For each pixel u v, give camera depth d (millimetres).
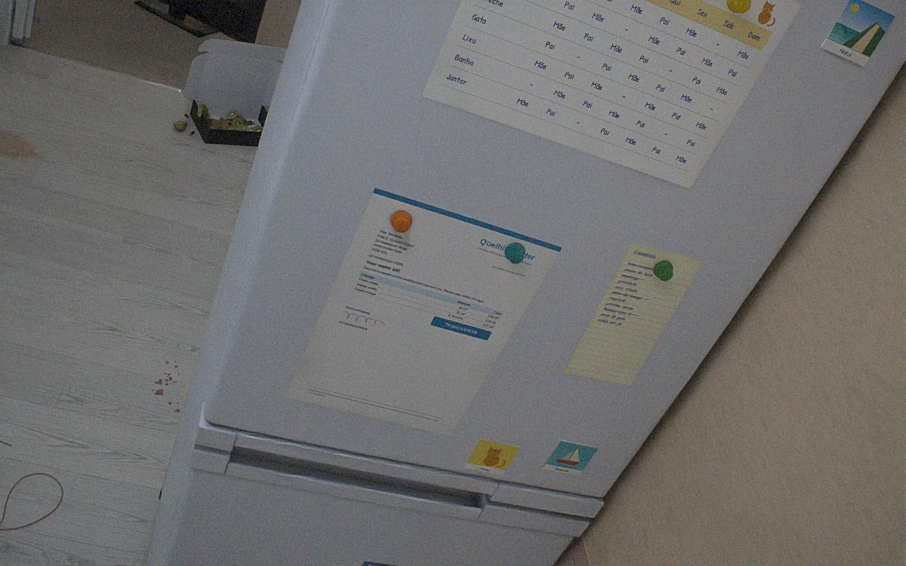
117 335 2440
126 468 2083
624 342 974
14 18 3496
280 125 954
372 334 935
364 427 1018
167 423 2251
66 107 3326
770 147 840
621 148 825
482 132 804
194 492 1063
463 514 1126
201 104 3516
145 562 1894
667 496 1037
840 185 880
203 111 3515
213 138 3500
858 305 813
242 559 1151
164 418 2261
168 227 2948
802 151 846
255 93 3730
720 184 861
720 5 748
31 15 3514
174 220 2993
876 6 760
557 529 1164
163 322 2558
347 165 812
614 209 867
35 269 2526
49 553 1816
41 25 3812
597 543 1163
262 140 1315
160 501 1867
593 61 771
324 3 793
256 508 1090
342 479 1105
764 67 788
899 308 761
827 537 772
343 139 796
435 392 993
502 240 877
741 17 756
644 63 776
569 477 1105
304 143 794
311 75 759
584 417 1041
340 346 941
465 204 849
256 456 1079
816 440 821
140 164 3197
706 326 972
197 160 3370
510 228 870
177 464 1407
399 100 778
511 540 1174
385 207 842
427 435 1035
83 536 1885
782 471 856
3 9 3434
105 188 2991
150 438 2189
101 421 2170
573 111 798
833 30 768
